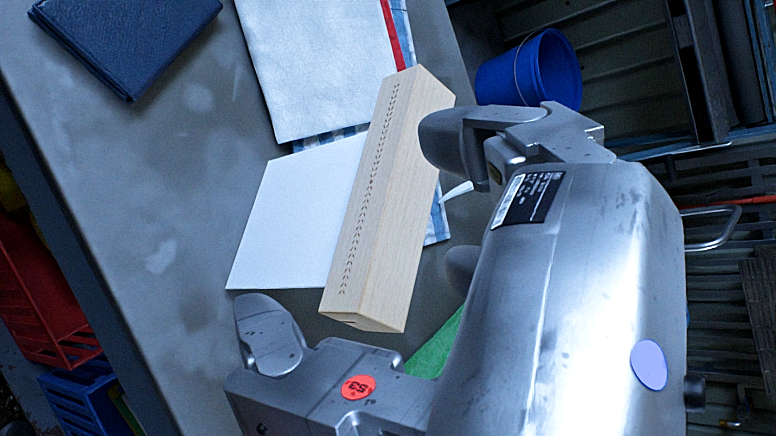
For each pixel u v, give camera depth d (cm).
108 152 36.4
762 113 152.0
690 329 224.0
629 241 9.9
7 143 41.2
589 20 200.2
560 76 197.4
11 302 85.3
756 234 194.1
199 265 40.1
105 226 35.9
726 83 154.2
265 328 14.9
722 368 220.9
